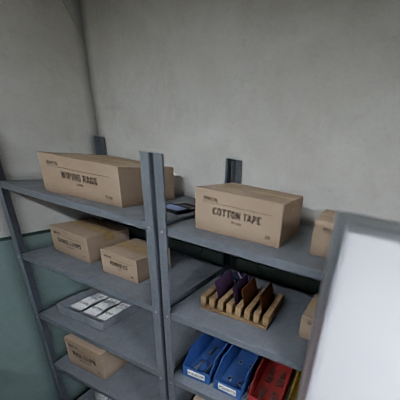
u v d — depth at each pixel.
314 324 0.599
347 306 0.585
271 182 1.065
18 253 1.090
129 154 1.284
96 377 1.311
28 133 1.054
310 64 0.878
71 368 1.338
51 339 1.321
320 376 0.681
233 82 0.989
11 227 1.043
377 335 0.580
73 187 0.910
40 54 1.031
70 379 1.497
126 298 0.932
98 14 1.098
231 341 0.809
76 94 1.182
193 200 1.168
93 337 1.133
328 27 0.826
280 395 0.994
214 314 0.901
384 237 0.506
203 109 1.068
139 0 1.016
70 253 1.143
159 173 0.689
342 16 0.805
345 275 0.563
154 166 0.687
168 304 0.850
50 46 1.054
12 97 0.984
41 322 1.256
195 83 1.044
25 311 1.197
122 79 1.159
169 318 0.871
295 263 0.643
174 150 1.183
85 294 1.364
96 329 1.181
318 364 0.671
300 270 0.639
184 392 1.305
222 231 0.766
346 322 0.599
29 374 1.280
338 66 0.851
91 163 0.853
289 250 0.726
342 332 0.612
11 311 1.146
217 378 0.998
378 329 0.574
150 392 1.277
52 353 1.343
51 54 1.063
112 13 1.074
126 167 0.864
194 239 0.728
